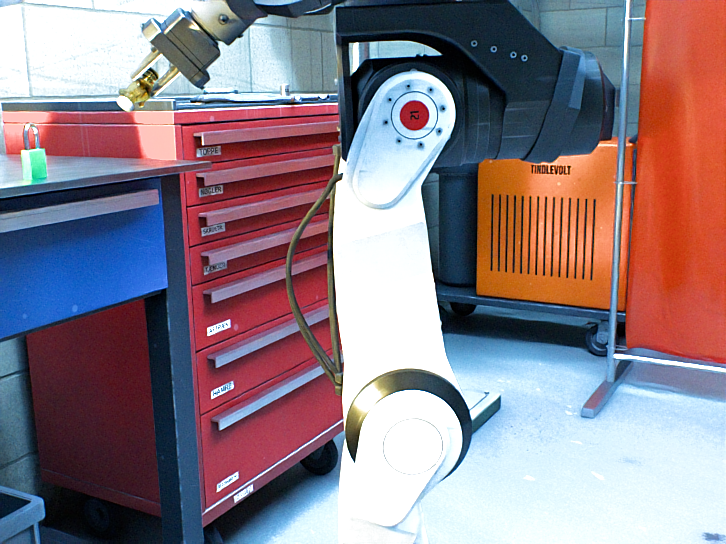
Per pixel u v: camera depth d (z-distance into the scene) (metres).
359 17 0.845
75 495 2.078
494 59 0.860
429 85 0.838
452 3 0.847
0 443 1.873
